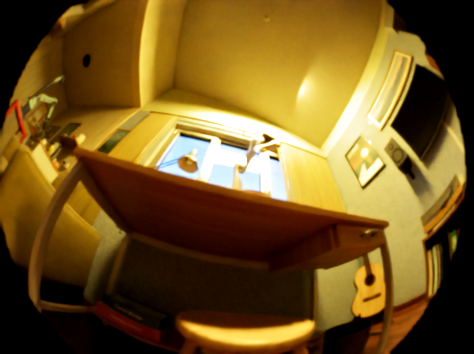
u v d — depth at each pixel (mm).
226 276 787
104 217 790
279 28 1277
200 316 217
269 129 2202
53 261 194
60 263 239
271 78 1912
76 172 280
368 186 1147
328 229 379
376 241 349
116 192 407
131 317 305
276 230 434
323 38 1102
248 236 493
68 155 976
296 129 2289
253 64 1859
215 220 425
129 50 1143
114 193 416
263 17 1196
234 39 1647
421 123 365
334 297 722
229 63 1985
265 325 186
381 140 989
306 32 1156
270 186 1461
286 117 2236
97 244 591
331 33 972
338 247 325
